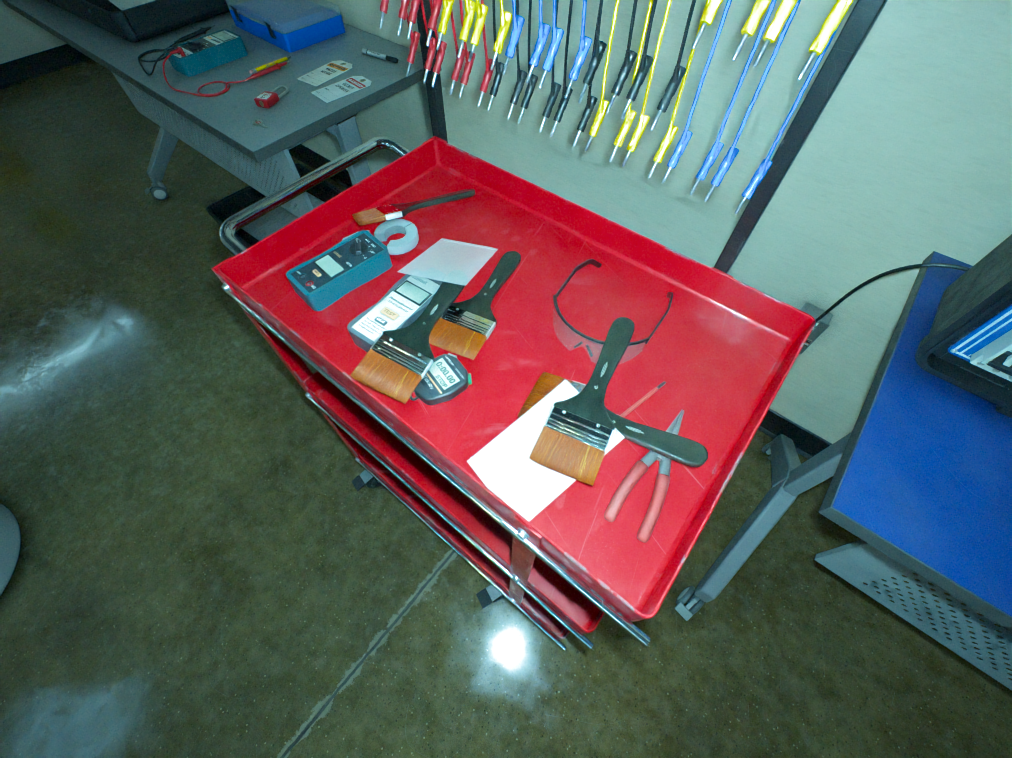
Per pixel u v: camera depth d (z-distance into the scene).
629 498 0.485
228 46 1.174
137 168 2.215
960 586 0.481
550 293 0.655
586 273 0.678
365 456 1.214
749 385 0.566
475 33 0.529
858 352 1.044
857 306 0.975
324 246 0.712
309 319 0.627
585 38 0.466
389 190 0.781
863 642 1.090
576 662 1.067
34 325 1.650
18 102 2.587
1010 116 0.654
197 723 1.003
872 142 0.774
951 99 0.681
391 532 1.236
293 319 0.627
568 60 1.026
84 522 1.251
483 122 1.317
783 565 1.189
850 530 0.534
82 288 1.756
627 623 0.411
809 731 0.995
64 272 1.806
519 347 0.600
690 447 0.474
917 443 0.575
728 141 0.922
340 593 1.150
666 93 0.439
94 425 1.420
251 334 1.627
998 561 0.495
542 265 0.688
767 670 1.059
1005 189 0.708
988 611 0.478
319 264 0.641
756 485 1.311
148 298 1.726
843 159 0.817
